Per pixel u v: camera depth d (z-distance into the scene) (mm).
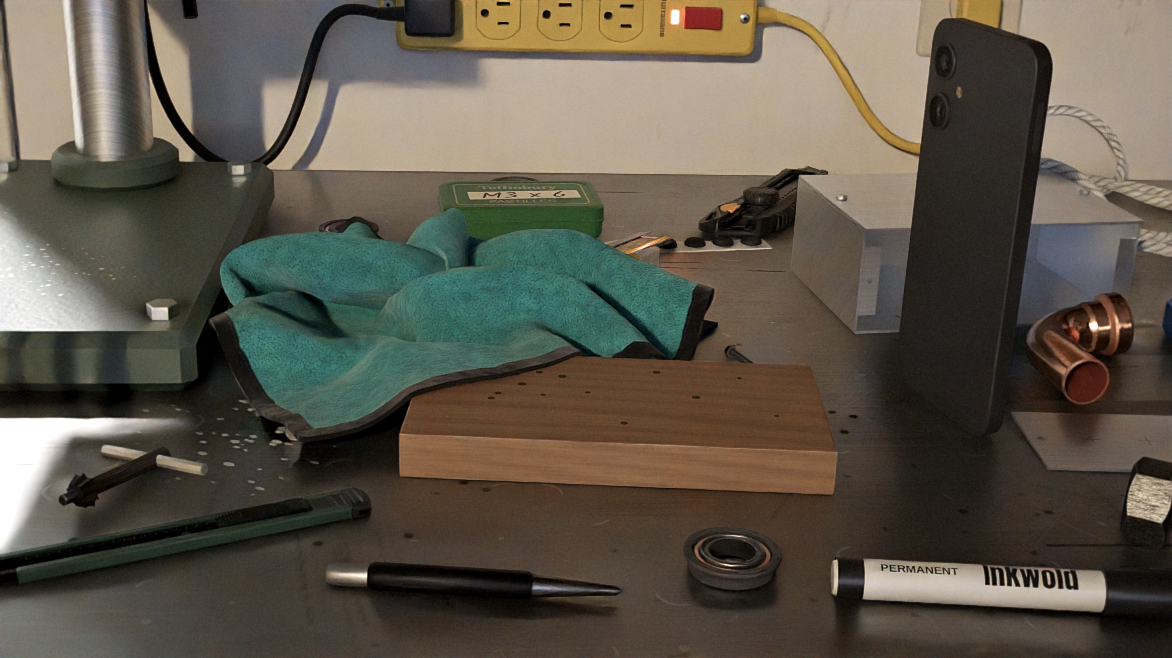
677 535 549
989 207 614
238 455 599
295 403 635
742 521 561
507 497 573
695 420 600
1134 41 1036
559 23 977
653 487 585
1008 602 503
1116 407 674
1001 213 606
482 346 654
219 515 540
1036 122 585
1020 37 592
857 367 709
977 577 503
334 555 527
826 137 1043
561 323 697
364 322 735
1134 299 815
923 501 581
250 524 535
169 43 986
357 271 707
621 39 978
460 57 1004
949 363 654
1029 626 498
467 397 614
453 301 690
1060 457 618
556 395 619
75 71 834
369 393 630
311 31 990
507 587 500
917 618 501
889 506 576
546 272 695
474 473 584
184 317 664
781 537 550
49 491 565
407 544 536
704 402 617
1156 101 1053
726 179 1023
